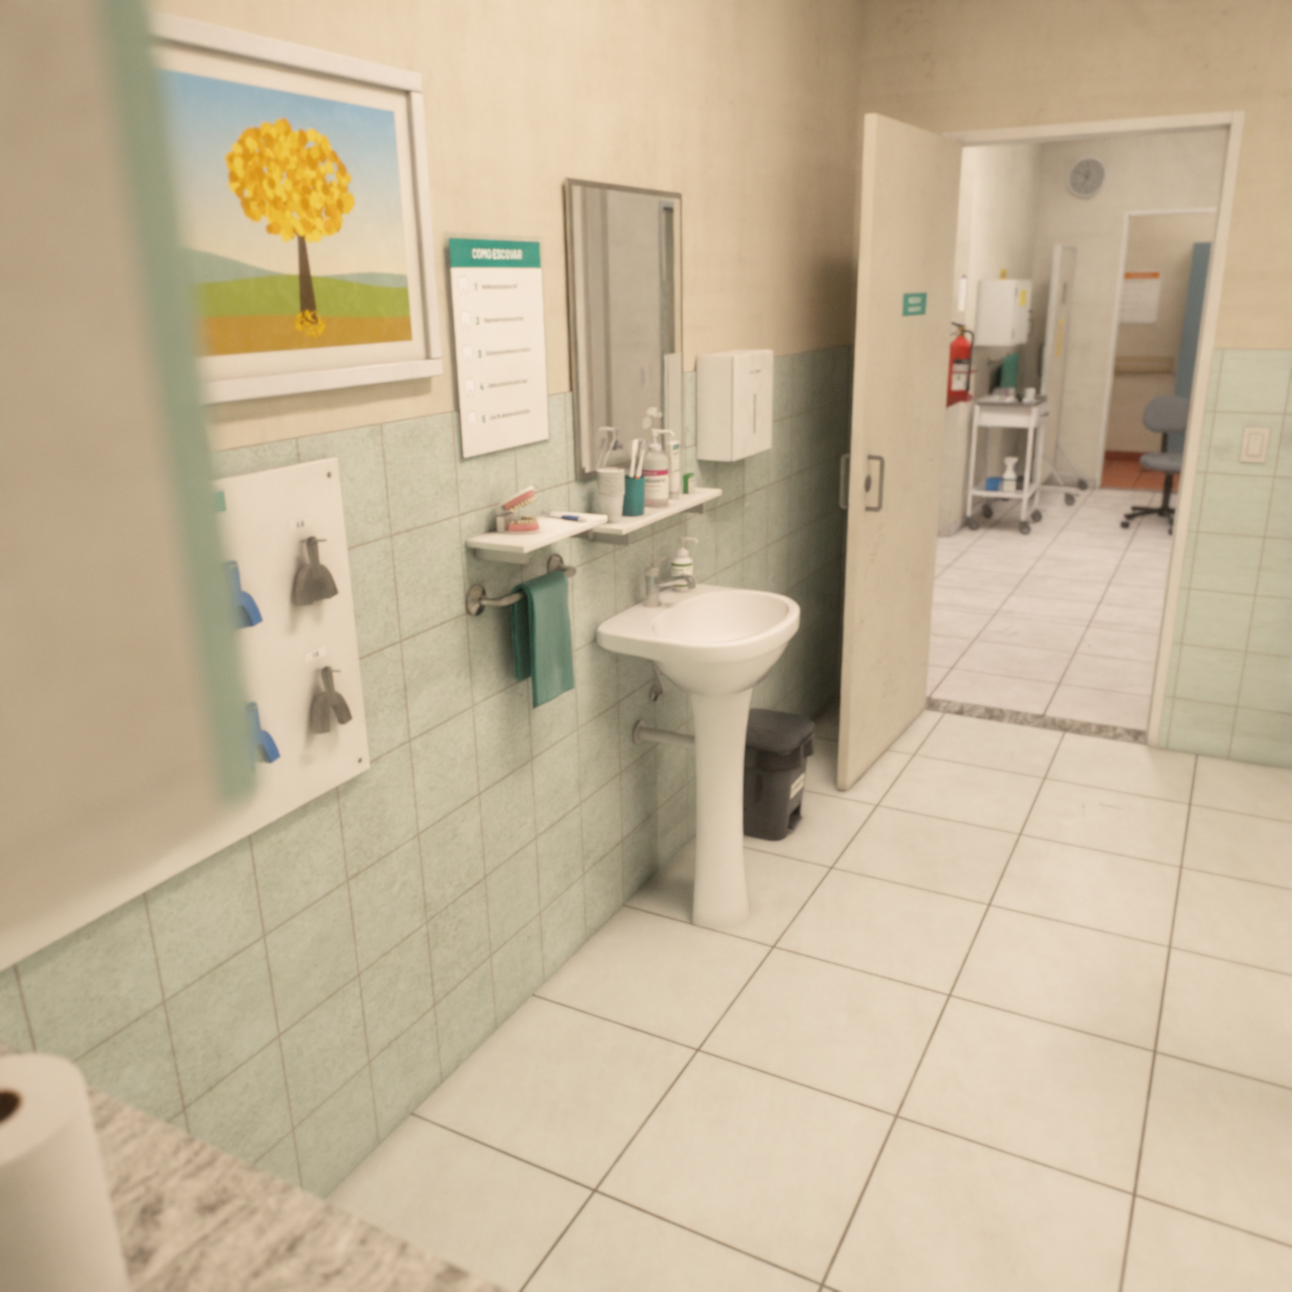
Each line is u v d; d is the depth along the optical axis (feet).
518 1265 6.245
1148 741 13.000
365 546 6.274
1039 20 11.443
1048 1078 7.632
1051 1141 7.071
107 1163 3.121
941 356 12.549
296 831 6.091
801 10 10.751
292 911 6.148
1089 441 28.714
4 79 0.726
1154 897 9.838
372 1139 7.074
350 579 6.202
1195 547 12.152
